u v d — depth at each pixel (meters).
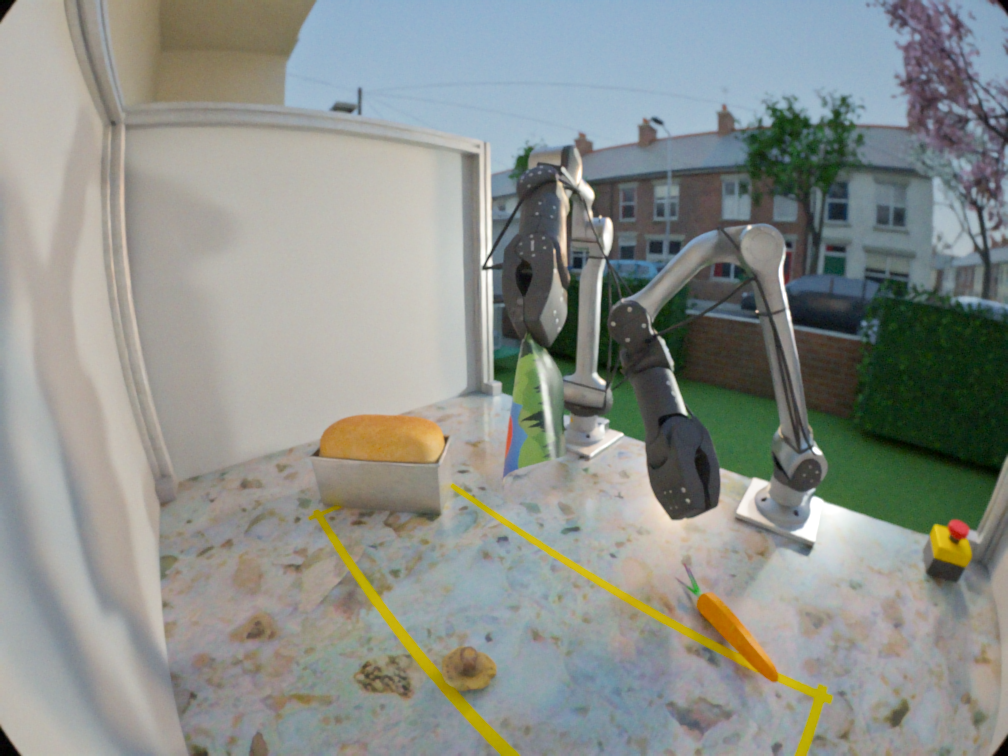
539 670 0.350
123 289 0.500
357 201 0.827
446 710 0.304
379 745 0.262
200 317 0.643
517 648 0.378
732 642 0.341
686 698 0.300
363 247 0.865
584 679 0.337
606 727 0.283
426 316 1.035
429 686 0.329
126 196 0.487
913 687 0.212
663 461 0.494
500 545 0.547
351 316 0.882
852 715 0.222
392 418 0.637
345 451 0.585
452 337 1.114
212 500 0.608
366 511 0.619
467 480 0.721
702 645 0.359
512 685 0.333
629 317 0.548
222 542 0.506
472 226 1.078
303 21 1.283
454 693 0.323
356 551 0.523
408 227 0.937
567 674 0.344
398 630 0.396
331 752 0.247
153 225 0.539
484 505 0.644
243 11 1.075
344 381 0.902
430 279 1.019
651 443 0.513
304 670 0.329
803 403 0.508
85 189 0.341
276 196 0.697
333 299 0.841
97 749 0.081
